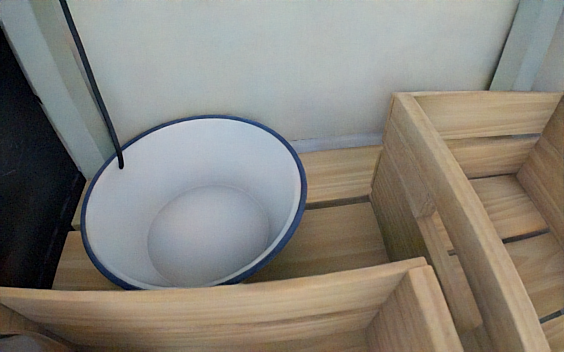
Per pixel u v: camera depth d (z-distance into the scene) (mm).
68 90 318
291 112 455
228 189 386
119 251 277
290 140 494
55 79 303
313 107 452
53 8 280
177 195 384
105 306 161
